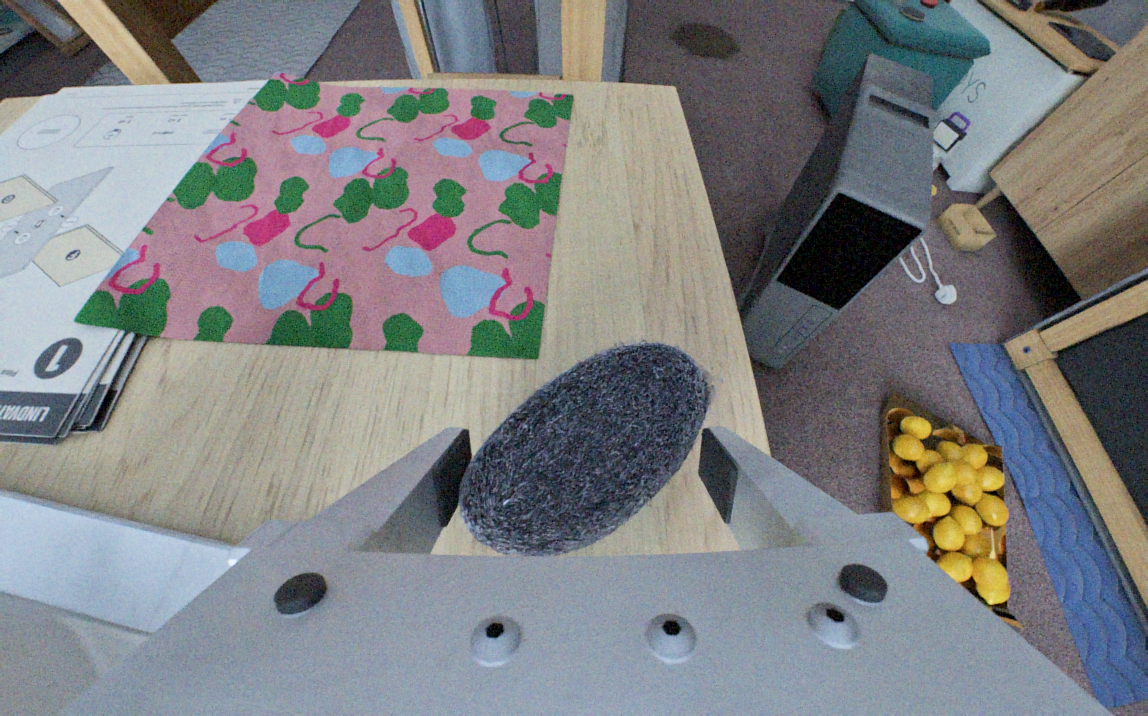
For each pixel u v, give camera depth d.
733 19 1.891
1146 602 0.687
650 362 0.140
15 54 1.345
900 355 0.972
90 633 0.106
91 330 0.161
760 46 1.757
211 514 0.139
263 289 0.186
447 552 0.141
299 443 0.155
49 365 0.152
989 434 0.886
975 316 1.060
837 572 0.051
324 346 0.174
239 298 0.183
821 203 0.553
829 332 0.987
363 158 0.236
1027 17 1.060
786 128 1.419
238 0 1.701
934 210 1.273
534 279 0.200
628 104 0.284
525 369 0.178
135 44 0.283
